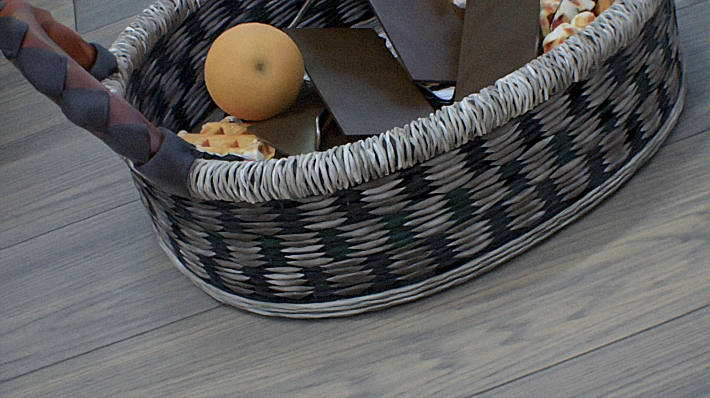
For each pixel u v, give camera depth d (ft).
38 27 2.623
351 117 2.979
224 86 3.084
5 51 2.601
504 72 2.946
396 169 2.581
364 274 2.712
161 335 2.918
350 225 2.640
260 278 2.784
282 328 2.828
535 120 2.652
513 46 2.978
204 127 3.236
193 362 2.818
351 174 2.541
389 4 3.257
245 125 3.190
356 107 3.024
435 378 2.587
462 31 3.288
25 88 4.042
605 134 2.788
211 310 2.940
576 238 2.799
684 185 2.836
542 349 2.568
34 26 2.619
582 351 2.533
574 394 2.451
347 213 2.626
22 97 4.000
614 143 2.802
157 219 2.990
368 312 2.795
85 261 3.220
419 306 2.766
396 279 2.728
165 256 3.147
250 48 3.068
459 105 2.567
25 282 3.219
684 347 2.463
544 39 2.977
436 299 2.769
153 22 3.239
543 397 2.467
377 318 2.772
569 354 2.537
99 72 3.021
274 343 2.797
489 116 2.559
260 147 3.065
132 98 3.185
